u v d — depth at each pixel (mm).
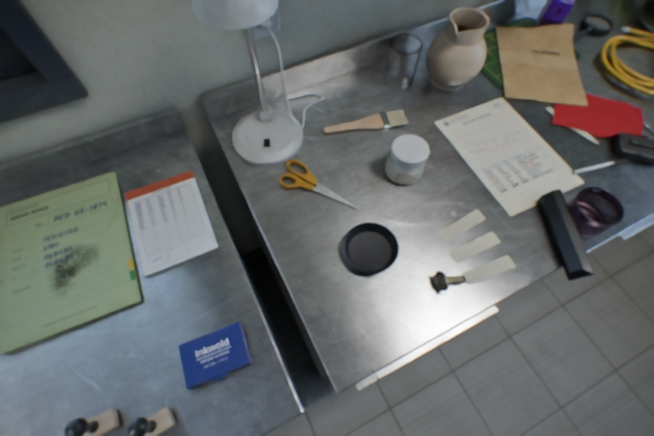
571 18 1081
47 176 786
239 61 803
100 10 603
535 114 890
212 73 796
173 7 651
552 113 885
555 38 1007
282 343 1487
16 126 693
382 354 617
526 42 1011
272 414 572
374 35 922
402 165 729
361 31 892
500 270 691
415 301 661
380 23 899
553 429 1348
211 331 632
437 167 809
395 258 675
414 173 758
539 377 1435
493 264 697
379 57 961
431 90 927
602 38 1036
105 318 642
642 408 1385
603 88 936
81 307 640
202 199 763
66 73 644
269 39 793
